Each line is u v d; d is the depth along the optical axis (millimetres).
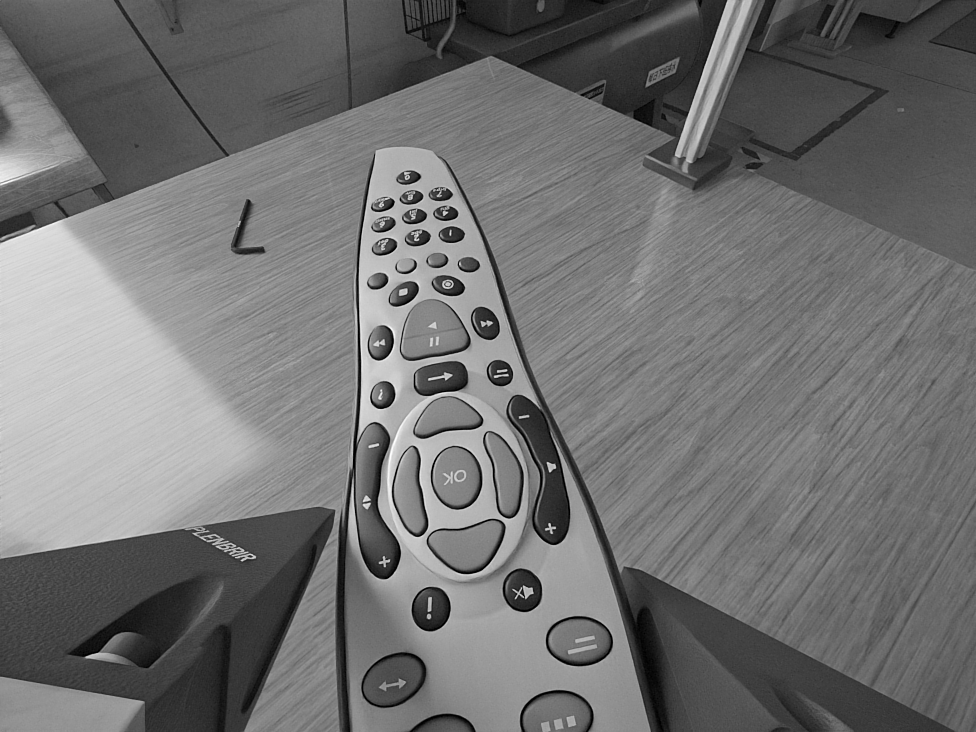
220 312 351
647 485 263
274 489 267
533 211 416
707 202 417
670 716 79
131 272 381
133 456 282
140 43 1000
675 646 80
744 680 65
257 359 324
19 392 312
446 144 488
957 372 303
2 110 564
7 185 472
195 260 388
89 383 315
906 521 248
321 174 460
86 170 506
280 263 383
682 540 245
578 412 292
